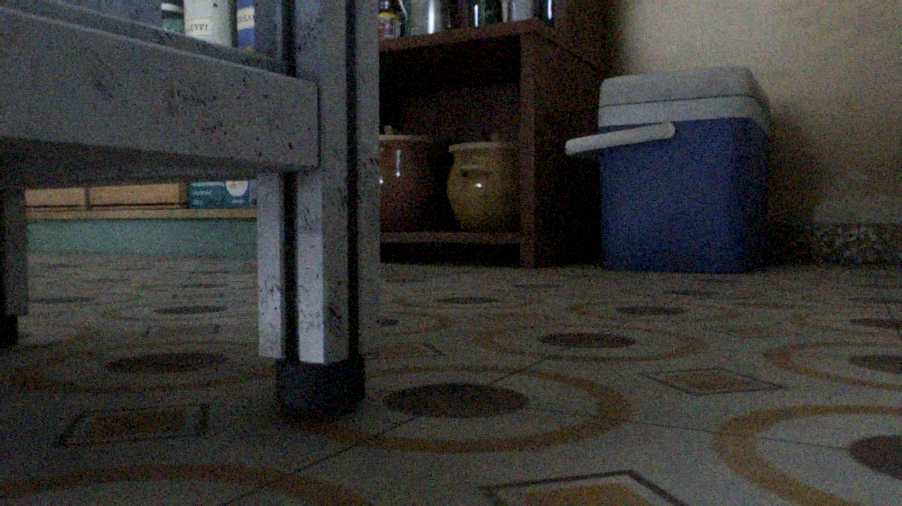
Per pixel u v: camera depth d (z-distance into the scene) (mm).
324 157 303
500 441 287
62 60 208
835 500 225
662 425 309
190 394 366
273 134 280
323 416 324
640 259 1266
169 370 426
